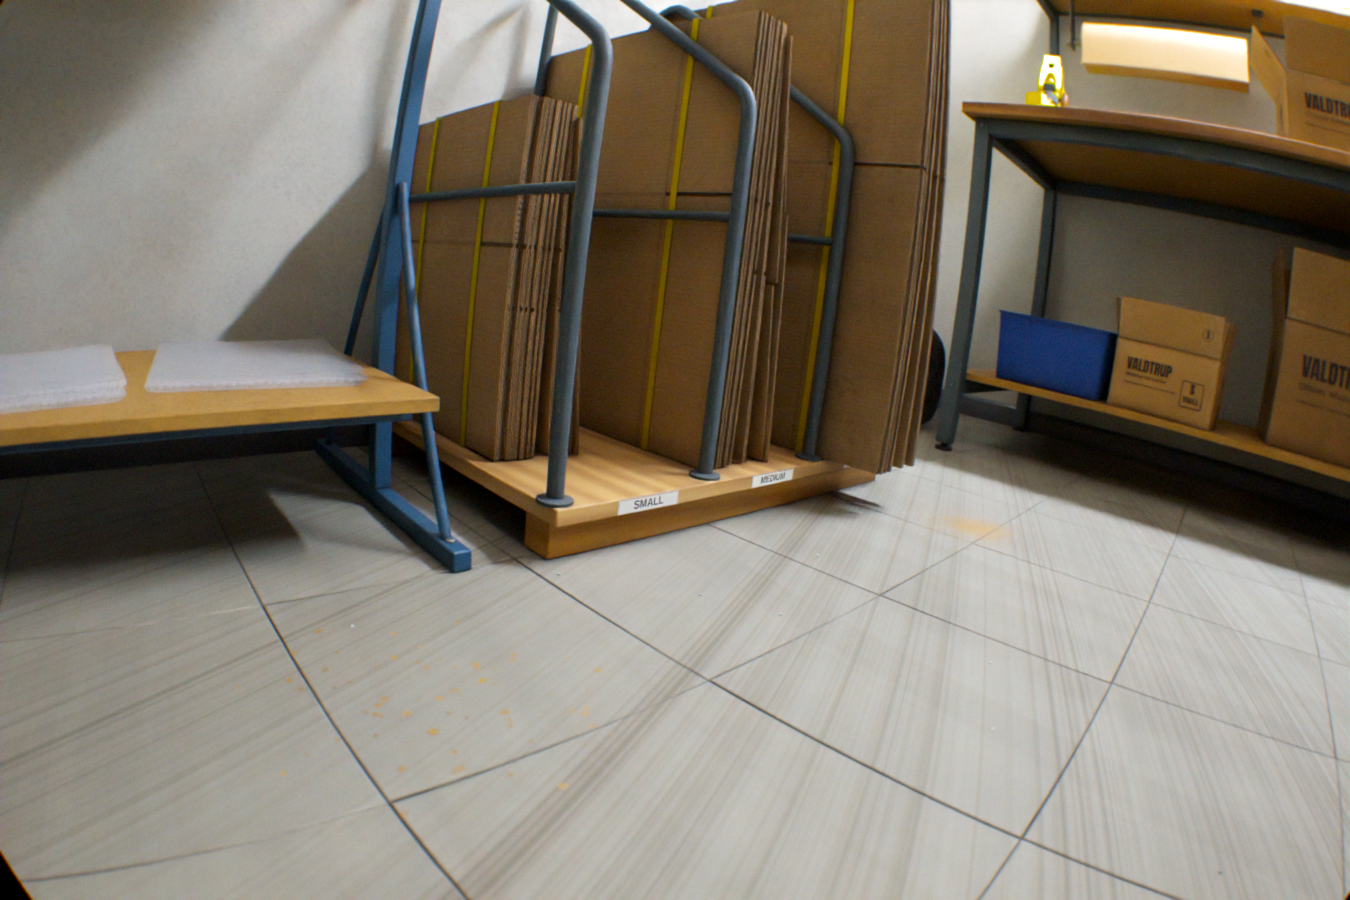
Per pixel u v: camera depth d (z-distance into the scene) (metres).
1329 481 1.492
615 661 0.621
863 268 1.084
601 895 0.347
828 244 1.103
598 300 1.138
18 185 0.615
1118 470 1.773
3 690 0.326
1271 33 1.378
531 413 0.944
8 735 0.288
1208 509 1.429
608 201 1.108
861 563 0.926
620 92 1.074
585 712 0.534
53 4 0.553
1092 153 1.596
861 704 0.587
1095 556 1.030
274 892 0.283
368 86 1.010
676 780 0.466
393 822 0.371
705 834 0.412
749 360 1.038
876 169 1.049
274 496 0.865
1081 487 1.510
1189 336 1.316
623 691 0.574
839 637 0.712
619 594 0.758
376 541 0.790
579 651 0.629
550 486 0.794
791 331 1.189
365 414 0.671
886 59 1.010
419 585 0.703
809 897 0.359
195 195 0.850
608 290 1.120
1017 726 0.554
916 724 0.558
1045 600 0.842
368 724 0.463
